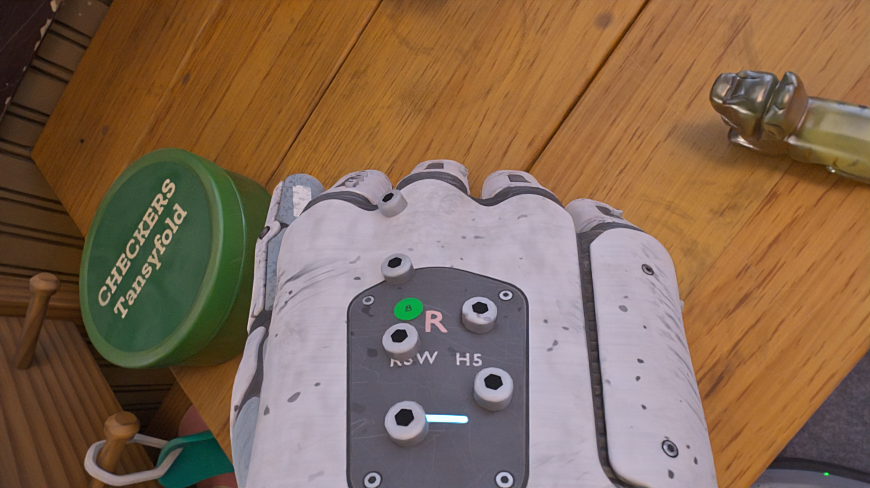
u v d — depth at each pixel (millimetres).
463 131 276
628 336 83
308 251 102
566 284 91
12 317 470
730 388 199
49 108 500
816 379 187
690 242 215
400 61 305
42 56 474
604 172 237
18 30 437
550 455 68
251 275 295
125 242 317
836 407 763
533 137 257
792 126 184
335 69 331
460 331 83
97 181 438
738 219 208
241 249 287
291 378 81
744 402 196
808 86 205
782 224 201
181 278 286
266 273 134
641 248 98
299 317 90
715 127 218
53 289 403
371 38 320
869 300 184
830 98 201
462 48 286
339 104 322
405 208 106
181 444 379
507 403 73
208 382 333
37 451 373
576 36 255
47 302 410
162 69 422
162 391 812
